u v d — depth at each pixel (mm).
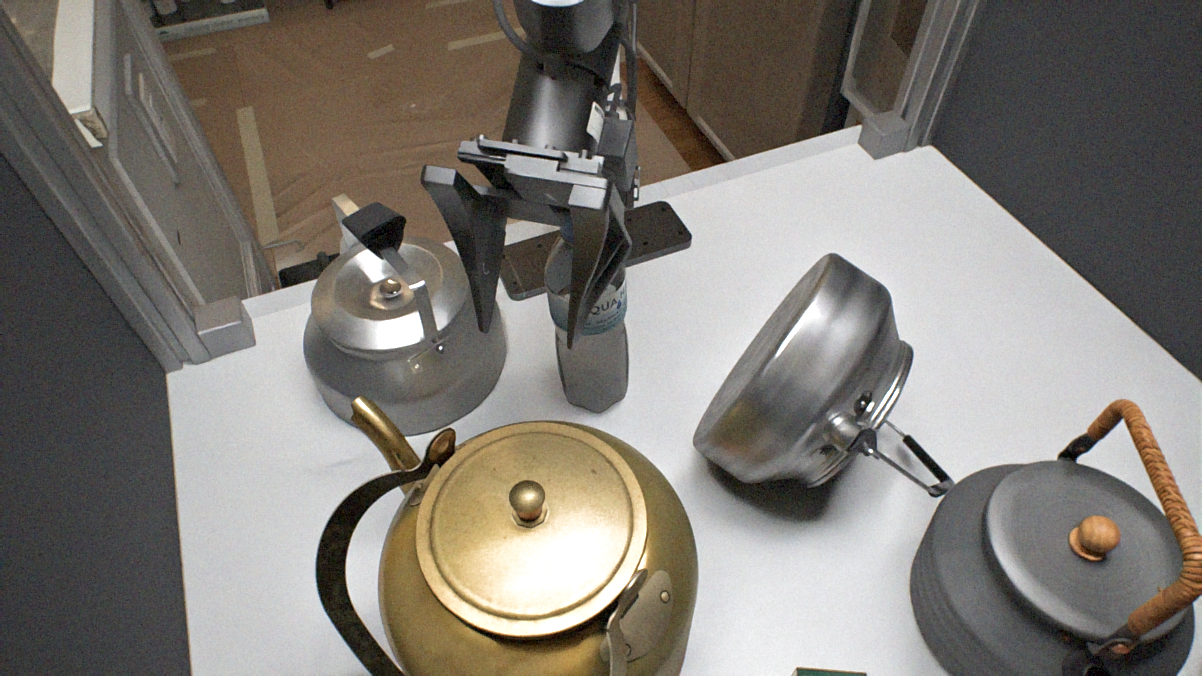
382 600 443
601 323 569
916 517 601
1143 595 444
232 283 1393
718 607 557
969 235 804
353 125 2260
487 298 494
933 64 807
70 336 518
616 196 420
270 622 551
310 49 2529
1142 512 476
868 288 523
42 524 406
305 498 614
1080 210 744
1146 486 617
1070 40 698
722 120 1917
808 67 1511
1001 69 778
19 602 363
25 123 505
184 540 591
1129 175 686
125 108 1055
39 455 426
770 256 785
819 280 513
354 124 2263
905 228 811
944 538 504
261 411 667
